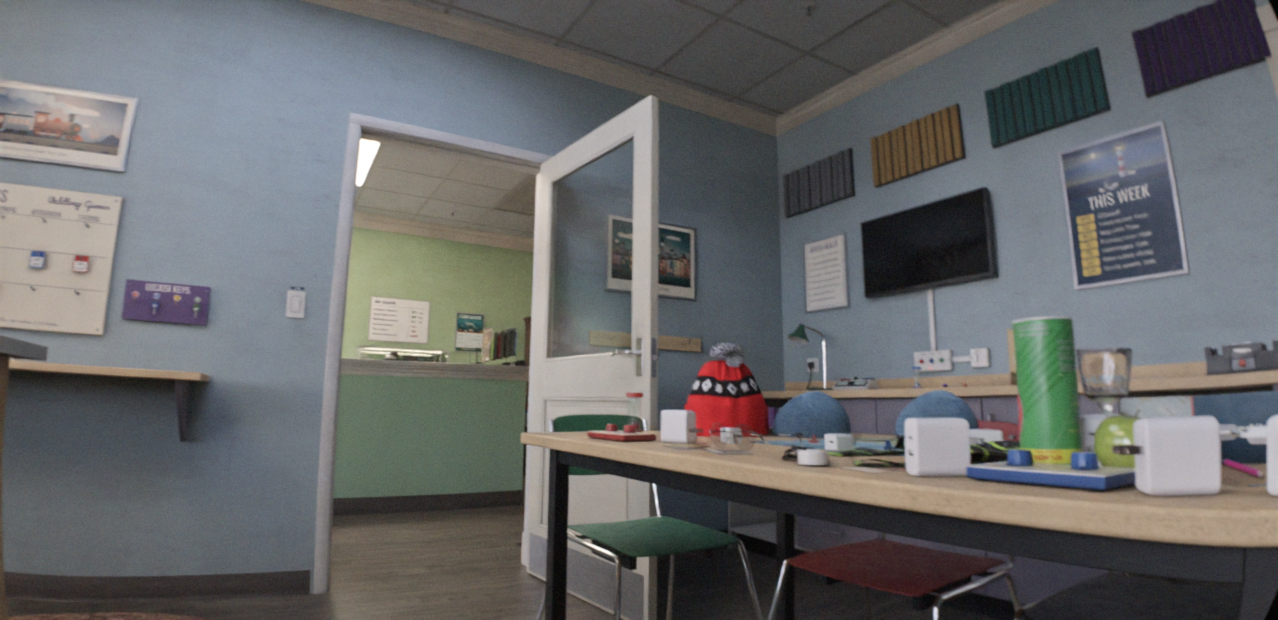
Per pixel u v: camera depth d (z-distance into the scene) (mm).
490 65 3182
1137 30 2239
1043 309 2583
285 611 2207
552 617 1421
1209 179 2028
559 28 3147
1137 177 2258
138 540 2157
